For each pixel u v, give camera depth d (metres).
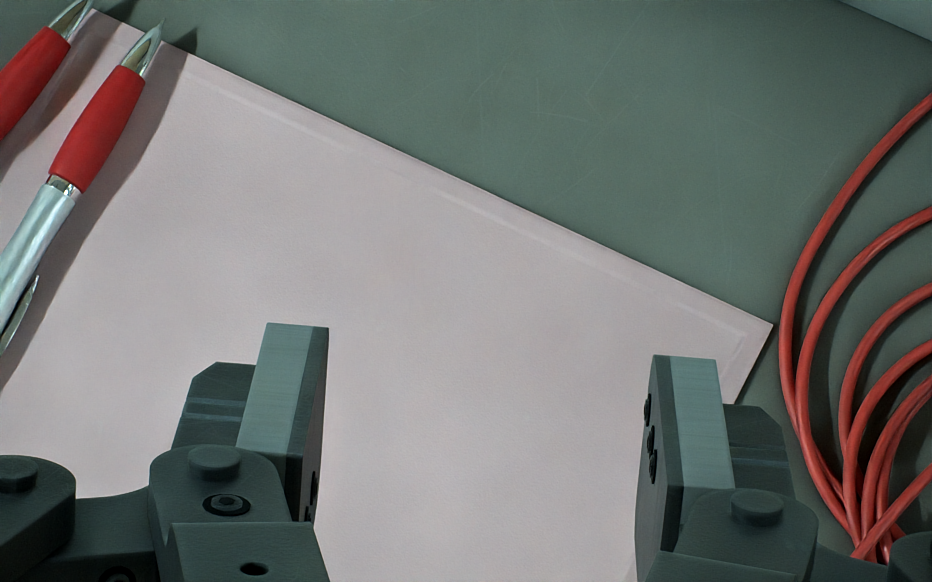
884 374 0.735
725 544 0.254
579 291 0.751
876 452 0.723
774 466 0.284
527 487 0.735
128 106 0.769
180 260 0.762
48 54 0.773
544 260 0.754
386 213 0.762
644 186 0.760
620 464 0.735
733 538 0.255
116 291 0.761
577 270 0.753
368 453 0.741
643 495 0.298
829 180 0.757
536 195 0.762
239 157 0.770
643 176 0.761
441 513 0.735
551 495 0.734
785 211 0.755
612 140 0.765
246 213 0.765
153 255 0.764
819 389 0.739
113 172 0.772
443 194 0.762
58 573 0.252
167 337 0.756
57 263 0.765
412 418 0.743
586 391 0.742
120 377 0.753
